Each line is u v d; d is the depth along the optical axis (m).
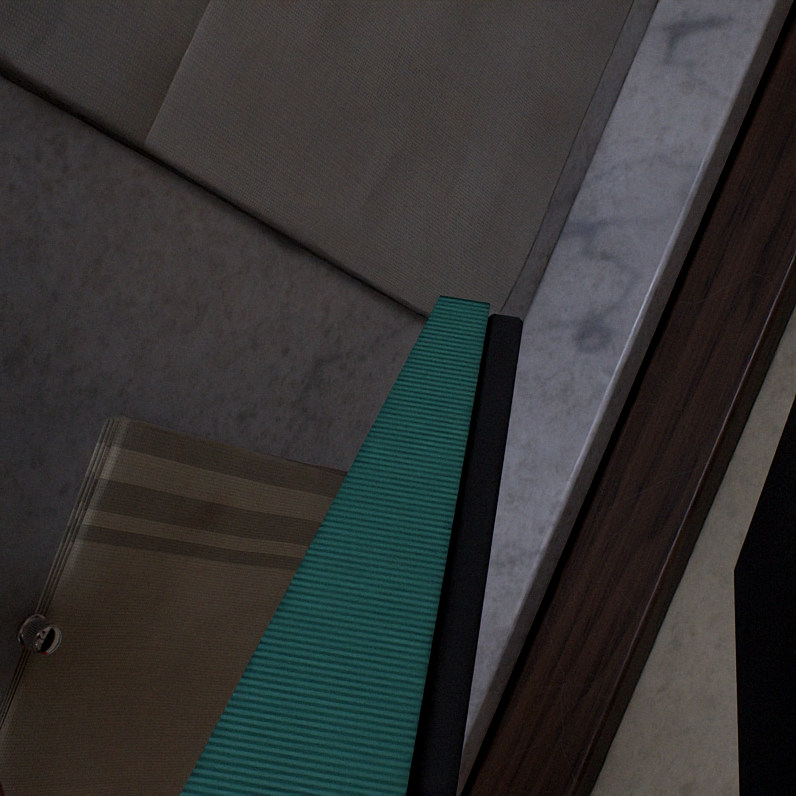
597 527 0.697
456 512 0.072
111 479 0.527
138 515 0.544
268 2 0.511
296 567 0.632
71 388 0.506
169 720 0.598
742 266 0.689
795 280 0.681
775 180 0.690
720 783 0.659
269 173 0.540
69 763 0.559
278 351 0.584
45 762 0.548
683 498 0.678
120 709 0.572
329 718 0.060
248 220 0.547
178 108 0.496
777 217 0.685
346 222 0.583
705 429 0.680
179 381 0.546
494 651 0.684
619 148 0.711
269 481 0.597
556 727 0.684
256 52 0.514
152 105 0.487
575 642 0.689
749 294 0.684
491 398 0.078
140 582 0.558
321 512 0.631
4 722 0.525
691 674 0.677
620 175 0.708
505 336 0.082
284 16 0.519
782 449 0.085
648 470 0.690
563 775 0.677
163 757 0.603
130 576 0.552
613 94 0.717
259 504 0.597
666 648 0.686
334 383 0.619
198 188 0.522
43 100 0.459
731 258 0.693
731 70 0.690
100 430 0.523
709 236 0.701
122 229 0.501
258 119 0.526
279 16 0.518
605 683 0.677
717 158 0.692
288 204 0.554
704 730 0.668
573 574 0.697
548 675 0.692
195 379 0.552
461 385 0.077
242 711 0.060
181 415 0.552
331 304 0.600
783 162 0.690
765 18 0.687
